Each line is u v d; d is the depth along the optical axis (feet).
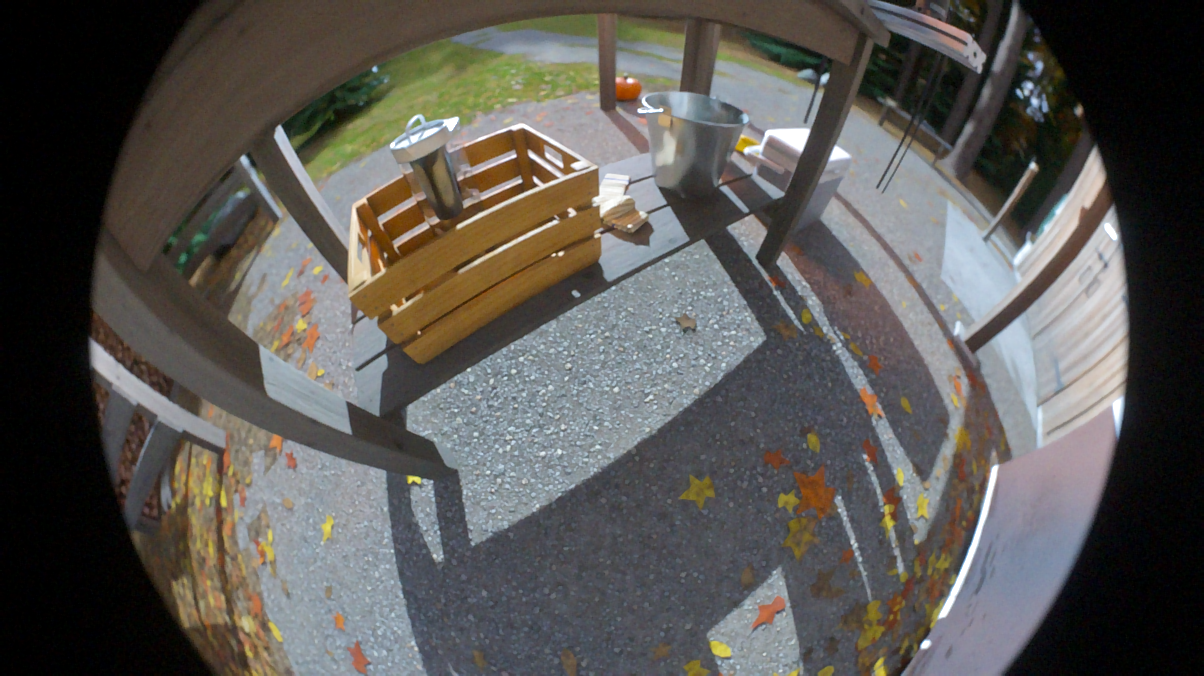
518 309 1.704
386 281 1.006
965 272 3.238
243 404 0.460
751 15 0.634
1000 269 3.593
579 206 1.486
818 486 1.759
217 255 4.298
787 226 2.446
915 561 1.178
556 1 0.421
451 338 1.493
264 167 0.814
